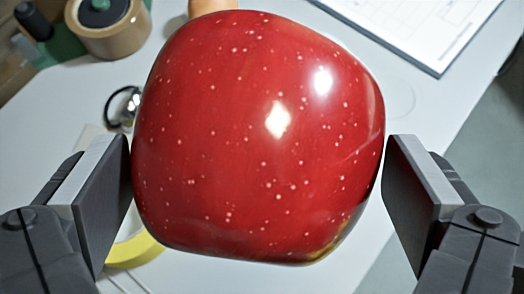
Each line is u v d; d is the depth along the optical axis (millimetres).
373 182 122
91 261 100
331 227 112
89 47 584
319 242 112
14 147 563
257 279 473
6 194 537
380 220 488
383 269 1280
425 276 67
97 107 578
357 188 114
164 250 489
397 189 119
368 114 114
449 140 520
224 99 105
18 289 64
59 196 95
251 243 106
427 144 521
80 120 572
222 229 105
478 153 1401
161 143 111
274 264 115
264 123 102
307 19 610
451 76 555
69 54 615
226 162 103
